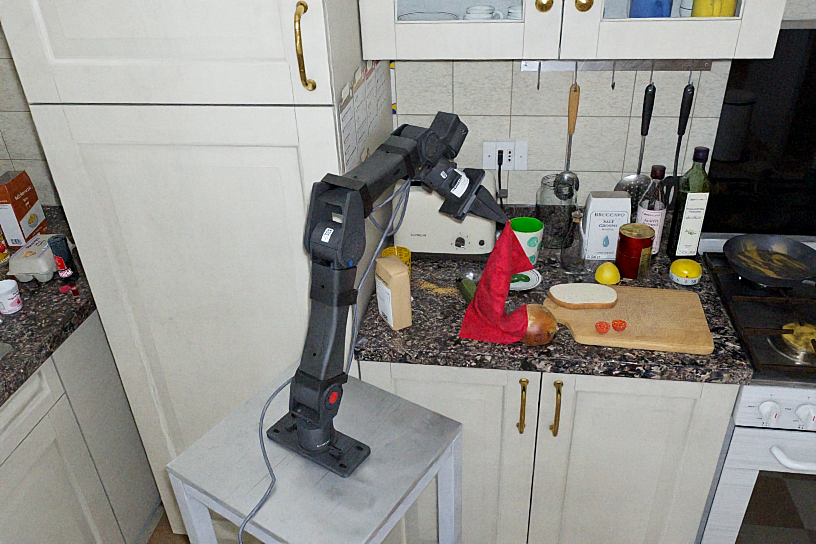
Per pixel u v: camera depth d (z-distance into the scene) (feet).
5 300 5.003
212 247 4.477
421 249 5.475
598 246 5.378
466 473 5.244
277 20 3.654
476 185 4.135
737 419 4.486
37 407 4.892
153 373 5.208
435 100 5.661
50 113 4.128
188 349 4.993
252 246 4.426
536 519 5.395
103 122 4.107
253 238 4.392
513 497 5.301
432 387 4.853
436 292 5.112
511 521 5.451
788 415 4.414
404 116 5.775
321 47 3.669
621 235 5.076
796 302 4.959
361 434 3.952
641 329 4.518
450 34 4.322
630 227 5.158
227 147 4.099
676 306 4.737
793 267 5.295
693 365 4.254
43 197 6.776
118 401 5.930
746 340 4.625
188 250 4.519
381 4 4.287
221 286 4.638
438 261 5.521
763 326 4.854
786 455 4.574
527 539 6.078
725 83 5.250
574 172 5.812
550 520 5.377
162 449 5.626
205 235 4.435
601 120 5.543
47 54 3.932
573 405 4.728
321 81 3.769
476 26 4.272
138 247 4.568
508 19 4.237
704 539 5.118
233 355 4.957
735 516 4.944
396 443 3.878
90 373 5.506
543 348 4.463
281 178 4.133
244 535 6.082
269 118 3.932
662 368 4.287
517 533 5.517
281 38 3.702
